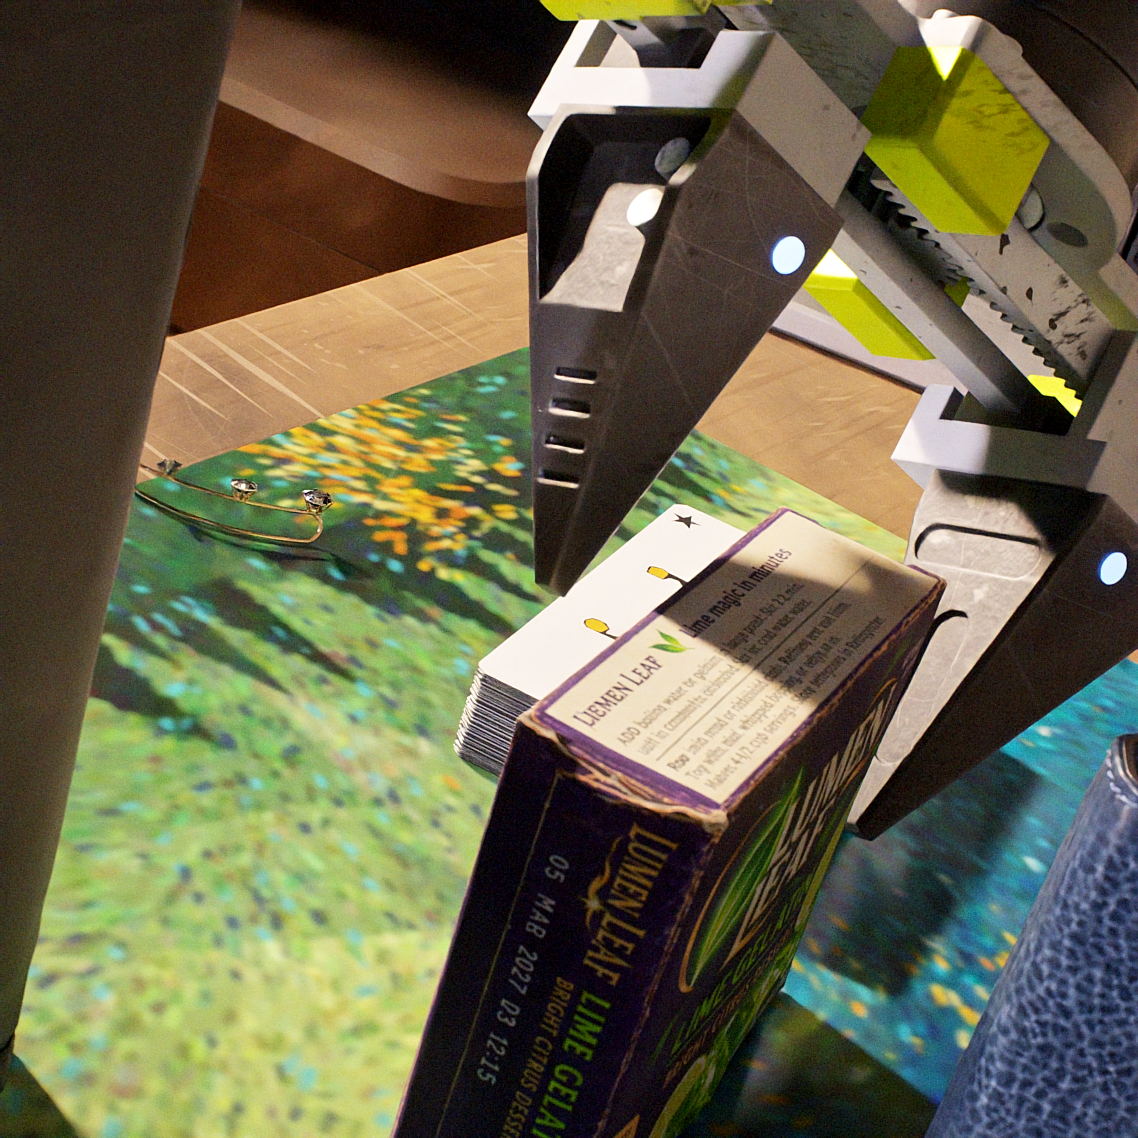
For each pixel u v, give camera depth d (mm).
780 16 395
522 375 596
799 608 368
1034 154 388
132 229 284
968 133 379
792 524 390
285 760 438
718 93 362
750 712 341
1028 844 481
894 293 412
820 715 346
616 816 320
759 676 349
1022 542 418
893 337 440
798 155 366
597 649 463
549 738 322
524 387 591
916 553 430
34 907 325
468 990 338
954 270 411
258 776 432
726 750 331
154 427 530
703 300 359
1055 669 418
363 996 391
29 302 276
